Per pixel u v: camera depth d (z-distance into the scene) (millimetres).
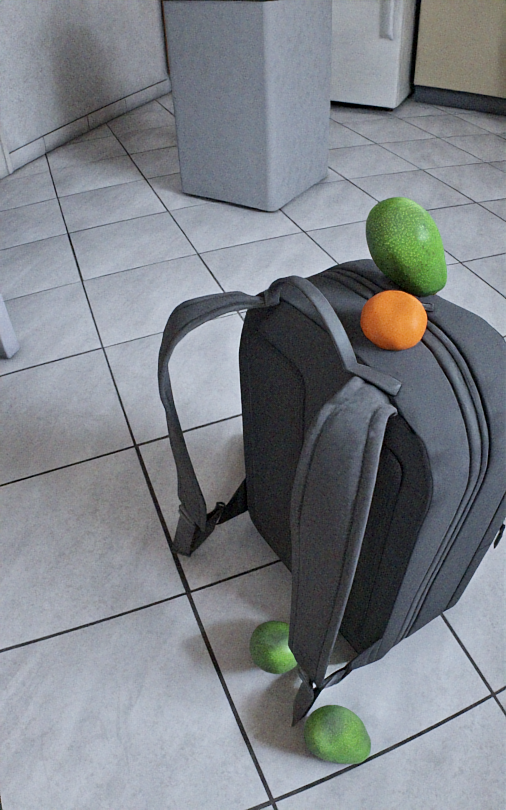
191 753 624
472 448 463
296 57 1416
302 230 1574
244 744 632
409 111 2512
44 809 570
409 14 2233
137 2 2384
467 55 2351
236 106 1466
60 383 1121
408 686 677
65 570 814
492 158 2045
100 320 1277
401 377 443
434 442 439
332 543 451
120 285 1384
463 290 1337
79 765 610
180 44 1422
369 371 439
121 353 1185
